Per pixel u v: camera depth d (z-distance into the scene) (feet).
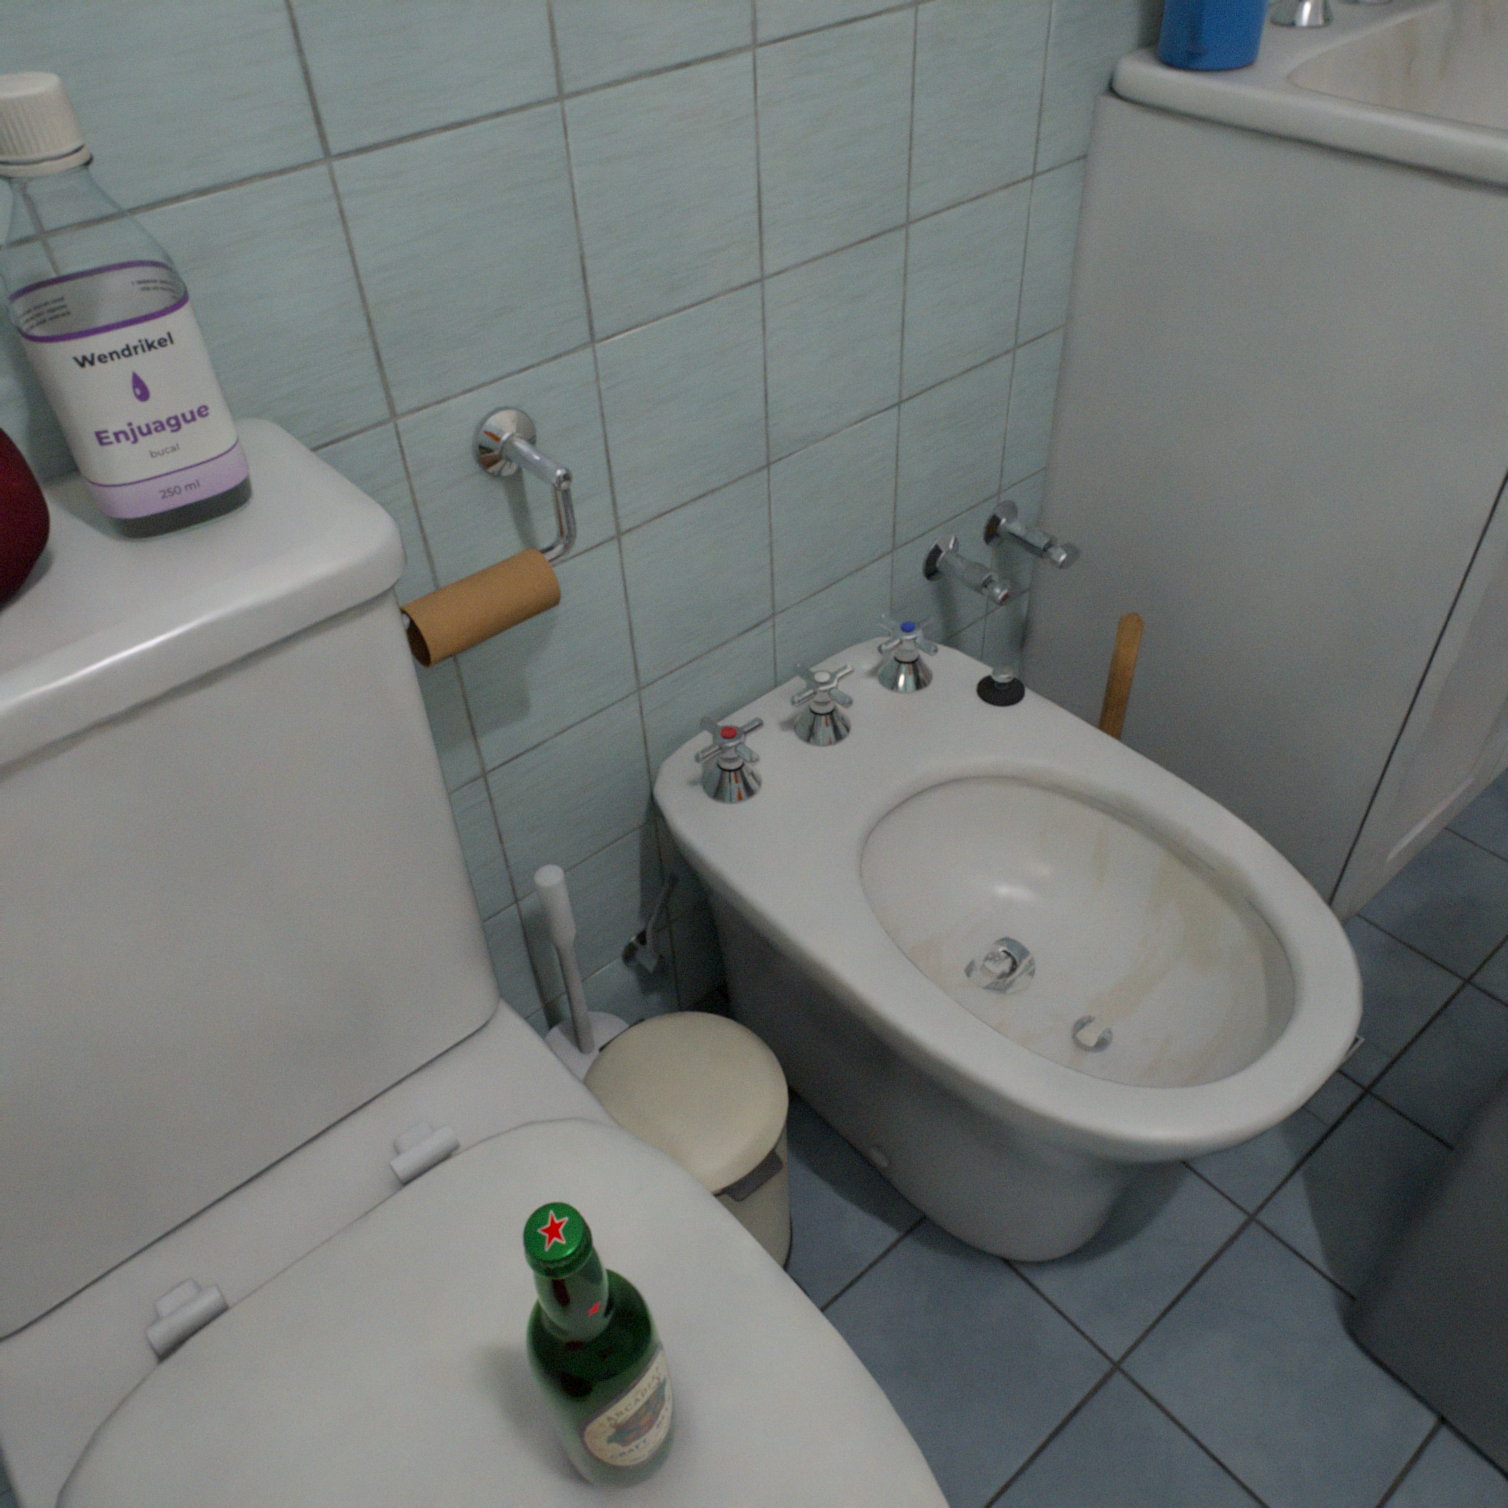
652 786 3.713
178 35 1.971
